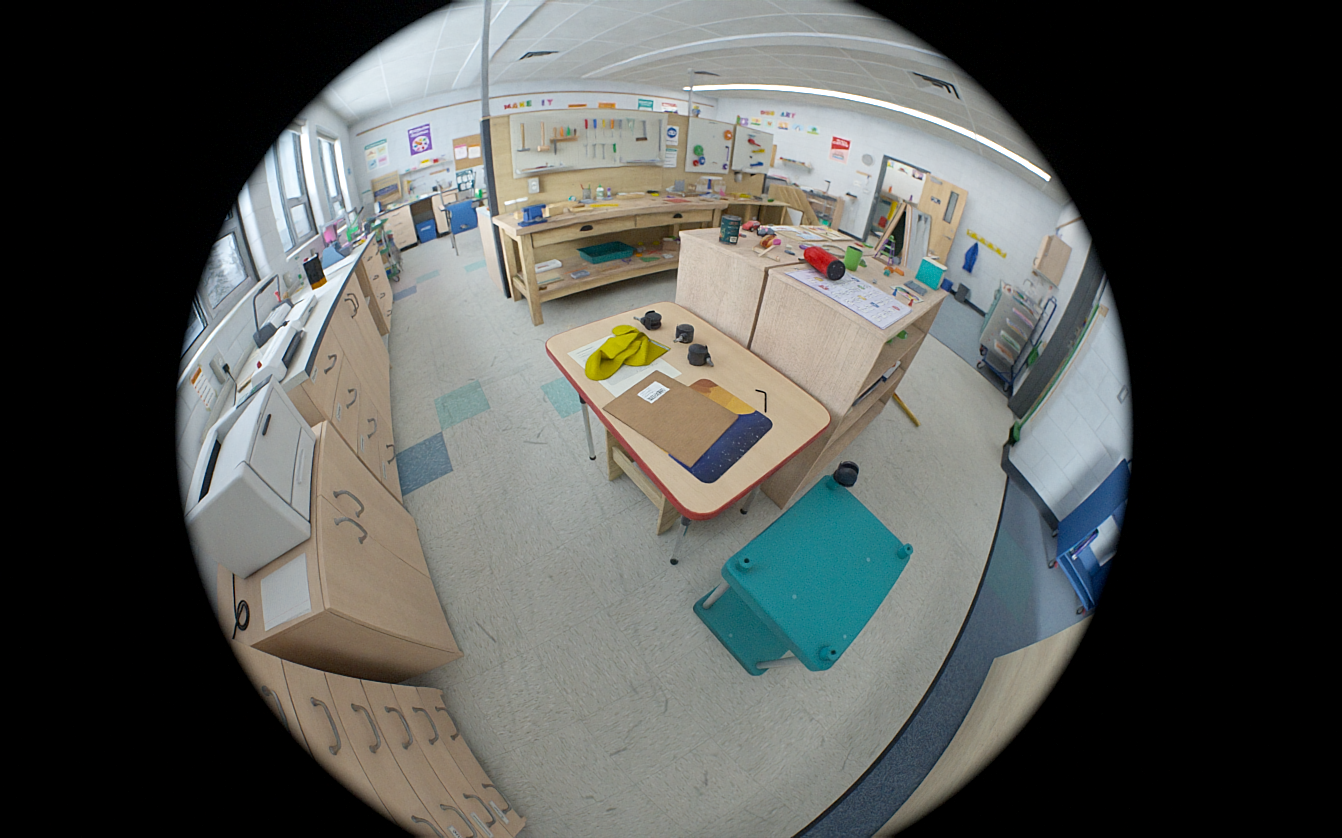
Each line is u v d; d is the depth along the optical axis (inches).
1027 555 41.89
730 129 95.55
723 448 31.04
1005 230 103.73
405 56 39.85
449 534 47.38
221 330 18.72
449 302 102.17
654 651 38.39
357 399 41.49
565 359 39.27
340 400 34.32
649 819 20.76
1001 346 91.24
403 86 69.78
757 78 127.64
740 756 27.59
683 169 102.30
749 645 37.09
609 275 93.38
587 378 37.01
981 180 98.18
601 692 34.02
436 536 46.78
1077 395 33.29
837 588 25.54
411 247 165.86
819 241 49.96
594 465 58.66
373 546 27.43
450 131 137.93
